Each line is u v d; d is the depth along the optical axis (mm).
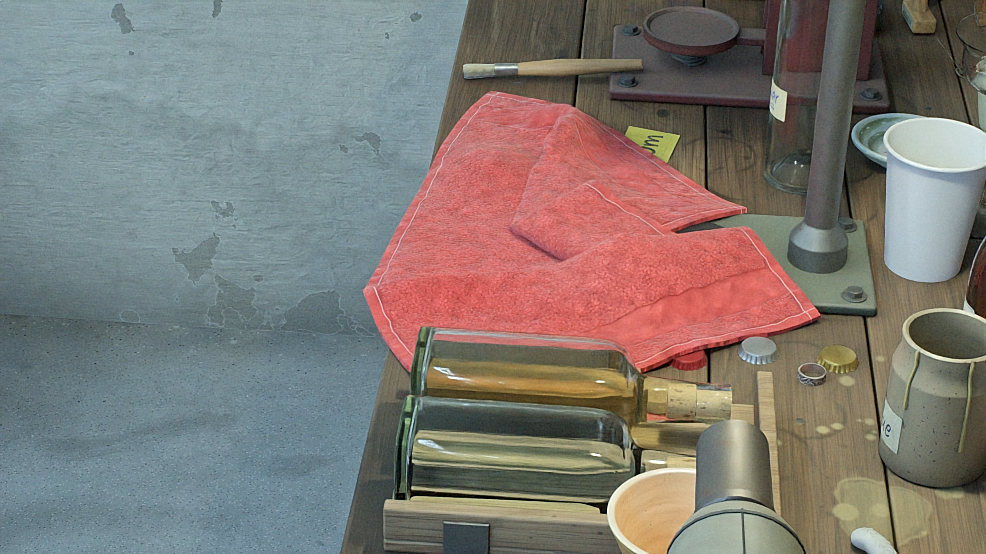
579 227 1648
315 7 2809
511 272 1592
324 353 3050
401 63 2843
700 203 1719
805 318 1571
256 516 2712
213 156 2946
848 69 1540
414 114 2883
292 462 2816
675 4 2096
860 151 1826
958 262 1634
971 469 1398
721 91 1898
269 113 2902
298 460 2820
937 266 1625
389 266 1638
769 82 1916
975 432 1380
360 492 1385
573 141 1778
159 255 3043
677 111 1887
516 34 2026
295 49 2846
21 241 3052
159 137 2937
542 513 1312
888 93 1905
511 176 1745
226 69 2871
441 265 1635
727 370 1521
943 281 1636
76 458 2814
